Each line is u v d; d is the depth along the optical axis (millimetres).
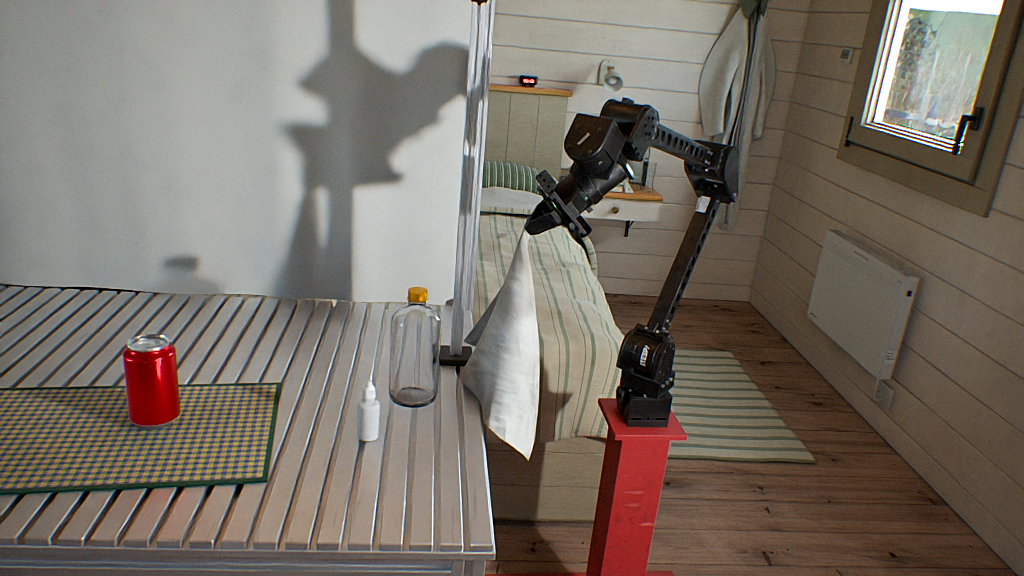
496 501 2103
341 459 1013
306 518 893
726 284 4085
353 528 883
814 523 2275
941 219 2545
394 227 1508
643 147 1098
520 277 1122
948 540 2249
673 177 3848
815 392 3127
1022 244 2177
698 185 1512
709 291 4087
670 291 1452
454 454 1049
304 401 1149
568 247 2883
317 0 1343
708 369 3237
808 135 3535
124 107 1370
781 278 3737
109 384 1144
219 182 1445
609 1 3519
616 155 1049
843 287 2991
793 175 3669
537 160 3724
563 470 2082
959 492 2380
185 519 871
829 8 3395
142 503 909
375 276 1535
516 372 1136
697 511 2283
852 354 2898
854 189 3108
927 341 2584
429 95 1419
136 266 1480
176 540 838
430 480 986
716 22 3587
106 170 1412
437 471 1028
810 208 3475
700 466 2521
